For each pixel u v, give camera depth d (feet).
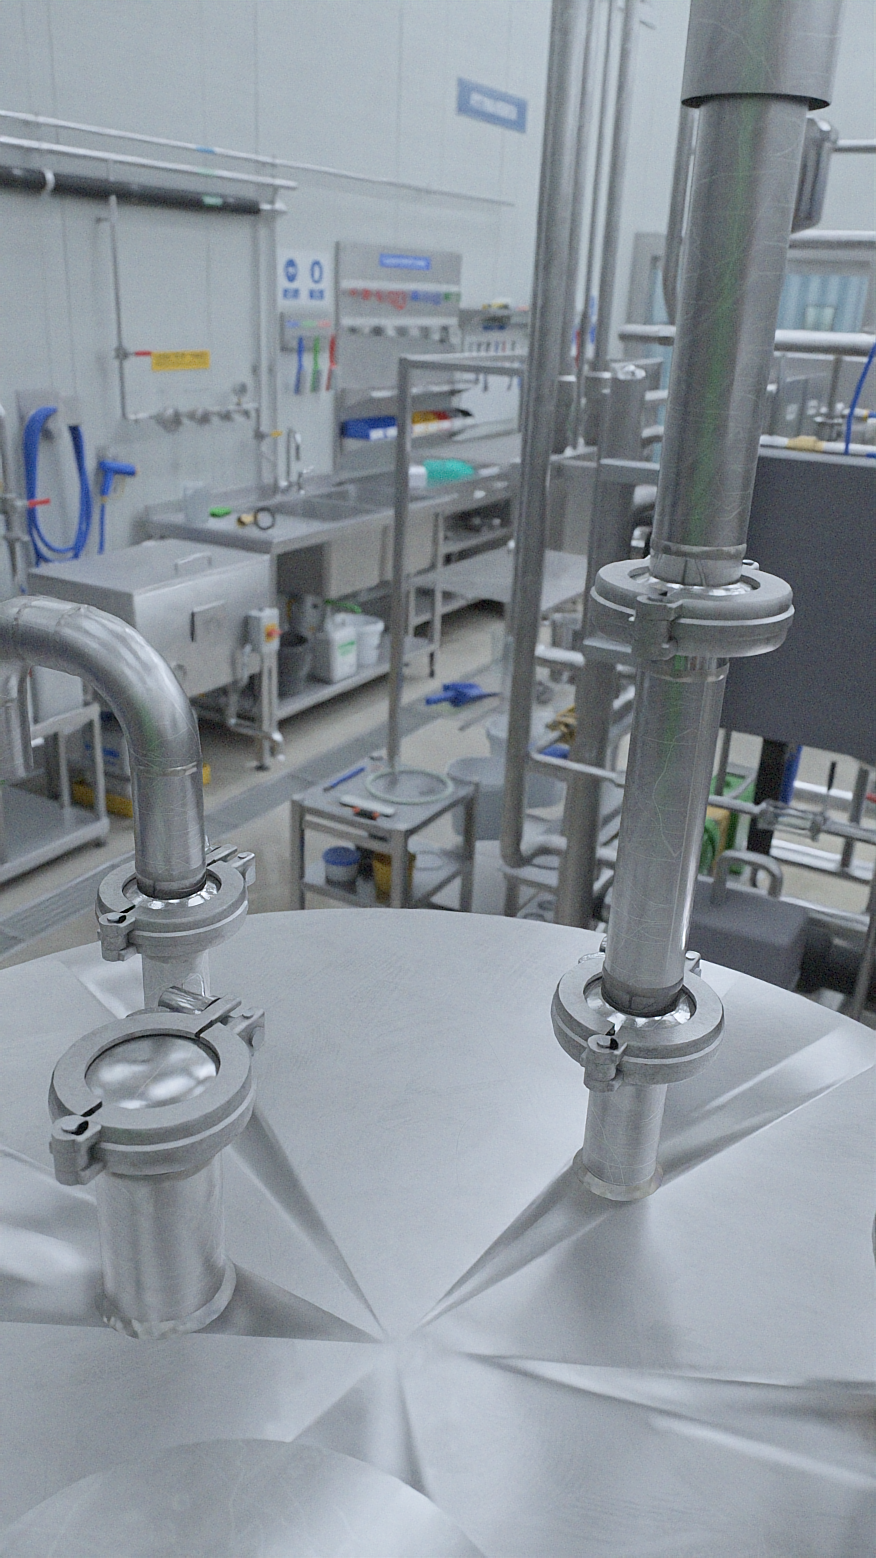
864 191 35.009
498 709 11.138
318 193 17.799
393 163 19.256
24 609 1.594
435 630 19.405
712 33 1.026
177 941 1.582
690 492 1.175
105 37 13.836
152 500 16.241
